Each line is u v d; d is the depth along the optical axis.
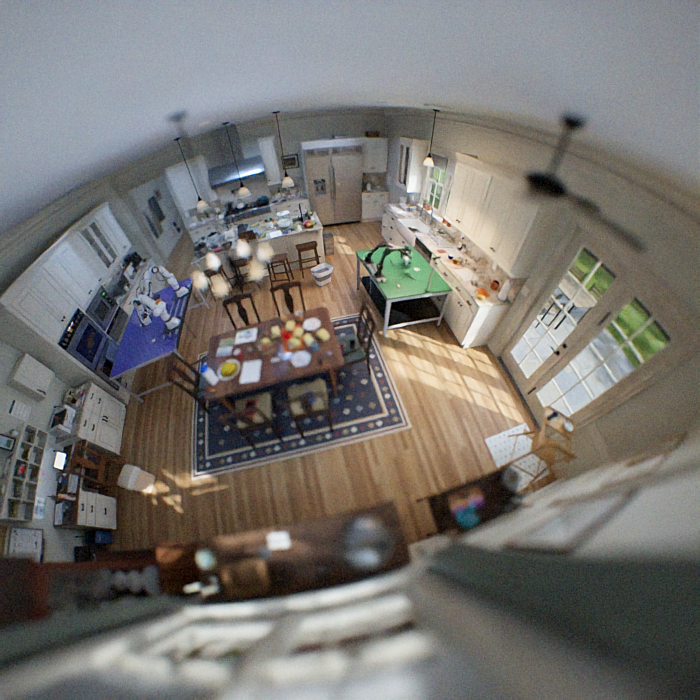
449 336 3.668
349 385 3.281
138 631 0.712
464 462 2.808
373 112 3.194
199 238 4.631
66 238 1.689
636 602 0.194
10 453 1.275
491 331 3.292
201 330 3.887
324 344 2.623
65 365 2.053
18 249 1.268
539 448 2.128
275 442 2.955
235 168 3.562
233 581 1.489
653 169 0.538
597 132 0.472
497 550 0.853
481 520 1.790
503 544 1.149
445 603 0.727
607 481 1.213
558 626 0.340
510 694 0.251
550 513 1.355
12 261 1.228
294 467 2.826
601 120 0.327
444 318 3.667
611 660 0.178
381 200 5.043
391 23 0.154
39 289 1.438
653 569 0.225
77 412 2.178
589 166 0.995
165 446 2.943
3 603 0.395
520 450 2.841
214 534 2.472
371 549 1.363
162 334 2.772
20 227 1.186
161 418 3.135
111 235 2.814
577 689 0.164
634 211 0.879
